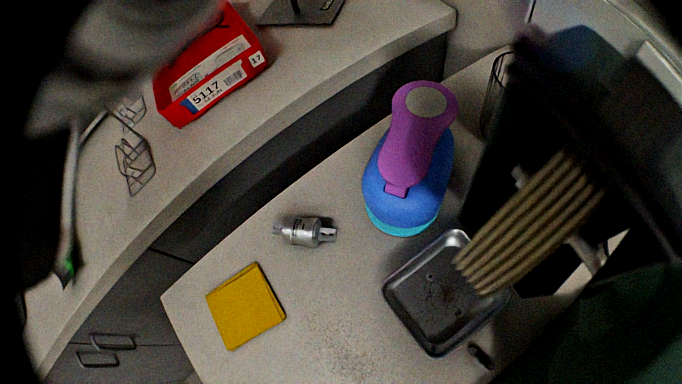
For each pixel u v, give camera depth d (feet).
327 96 1.358
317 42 1.333
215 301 1.043
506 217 0.354
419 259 0.997
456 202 1.060
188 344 1.031
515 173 0.495
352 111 1.677
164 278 1.689
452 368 0.925
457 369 0.923
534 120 0.477
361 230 1.071
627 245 0.343
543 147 0.683
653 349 0.268
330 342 0.988
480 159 0.464
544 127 0.581
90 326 1.410
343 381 0.951
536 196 0.329
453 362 0.930
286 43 1.359
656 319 0.294
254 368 0.988
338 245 1.067
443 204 1.063
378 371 0.949
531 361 0.782
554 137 0.654
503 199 0.749
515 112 0.376
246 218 1.840
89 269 1.179
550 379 0.465
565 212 0.310
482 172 0.527
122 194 1.257
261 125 1.244
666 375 0.237
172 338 2.399
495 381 0.858
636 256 0.287
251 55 1.194
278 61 1.328
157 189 1.227
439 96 0.874
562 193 0.312
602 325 0.384
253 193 1.696
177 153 1.262
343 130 1.773
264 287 1.037
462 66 1.676
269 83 1.294
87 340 1.467
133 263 1.379
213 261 1.103
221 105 1.299
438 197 0.906
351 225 1.079
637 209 0.202
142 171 1.253
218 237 1.787
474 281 0.466
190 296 1.079
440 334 0.946
